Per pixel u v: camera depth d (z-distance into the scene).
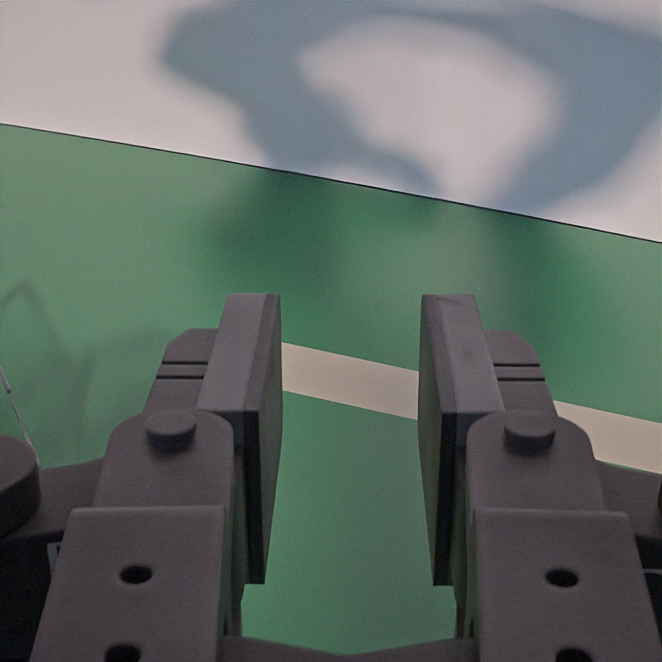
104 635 0.072
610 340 0.671
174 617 0.074
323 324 0.679
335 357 0.656
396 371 0.647
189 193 0.790
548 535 0.083
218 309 0.689
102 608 0.075
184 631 0.073
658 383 0.641
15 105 0.852
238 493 0.111
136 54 0.789
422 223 0.764
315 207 0.777
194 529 0.084
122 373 0.643
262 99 0.781
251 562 0.123
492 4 0.683
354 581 0.531
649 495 0.107
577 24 0.674
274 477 0.140
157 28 0.770
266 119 0.790
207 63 0.776
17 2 0.791
